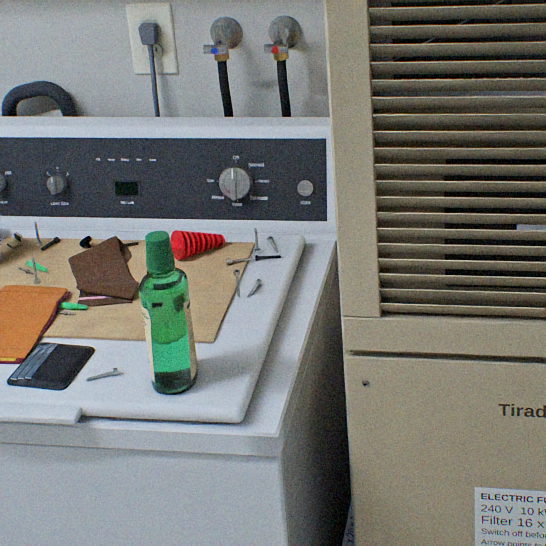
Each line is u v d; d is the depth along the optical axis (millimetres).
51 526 1779
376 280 1612
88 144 2165
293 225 2125
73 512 1760
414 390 1680
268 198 2122
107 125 2161
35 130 2181
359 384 1692
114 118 2187
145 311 1635
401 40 1551
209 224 2154
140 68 2218
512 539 1761
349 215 1577
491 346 1625
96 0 2180
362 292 1624
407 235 1585
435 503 1758
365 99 1503
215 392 1677
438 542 1788
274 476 1667
